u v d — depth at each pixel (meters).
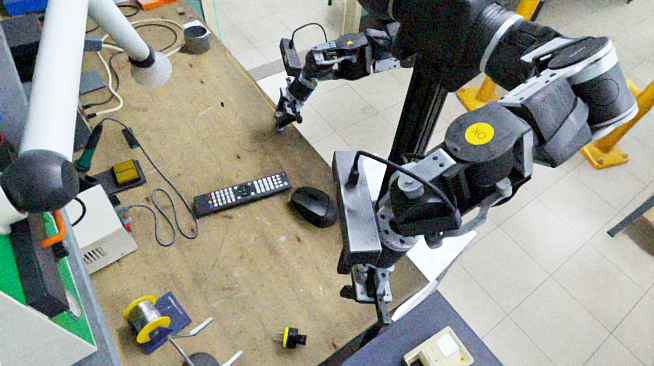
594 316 1.568
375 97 2.289
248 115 1.066
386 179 1.009
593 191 1.975
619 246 1.783
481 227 1.790
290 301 0.762
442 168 0.361
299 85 0.916
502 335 1.494
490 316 1.537
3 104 0.618
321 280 0.793
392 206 0.412
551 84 0.363
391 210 0.444
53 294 0.321
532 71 0.450
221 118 1.051
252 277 0.785
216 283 0.772
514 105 0.377
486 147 0.354
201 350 0.695
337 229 0.868
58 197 0.338
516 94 0.389
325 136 2.066
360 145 2.045
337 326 0.739
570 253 1.741
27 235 0.343
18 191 0.321
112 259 0.772
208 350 0.696
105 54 1.180
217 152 0.977
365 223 0.356
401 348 0.723
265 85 2.280
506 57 0.571
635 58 2.777
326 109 2.194
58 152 0.353
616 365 1.455
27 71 1.059
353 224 0.354
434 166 0.366
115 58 1.172
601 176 2.043
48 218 0.481
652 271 1.716
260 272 0.793
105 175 0.898
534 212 1.865
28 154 0.345
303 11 2.808
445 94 0.777
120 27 0.646
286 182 0.907
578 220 1.856
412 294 0.790
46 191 0.329
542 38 0.521
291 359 0.697
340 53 0.915
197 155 0.967
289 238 0.846
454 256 1.160
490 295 1.591
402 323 0.752
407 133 0.850
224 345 0.703
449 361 0.690
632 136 2.257
